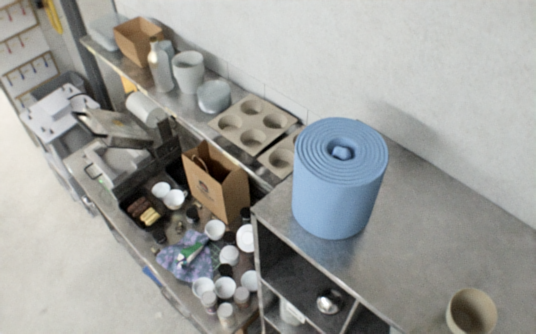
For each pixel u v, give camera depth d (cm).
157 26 168.6
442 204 92.2
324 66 110.3
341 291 114.8
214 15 133.5
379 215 90.3
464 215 90.0
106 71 308.2
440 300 76.0
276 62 124.6
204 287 157.8
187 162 169.2
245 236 168.9
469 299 72.1
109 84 317.4
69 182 254.7
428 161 102.1
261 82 137.0
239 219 181.4
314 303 112.4
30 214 286.8
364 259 82.8
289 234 87.1
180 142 214.4
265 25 117.9
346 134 79.9
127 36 161.5
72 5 258.8
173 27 158.9
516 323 71.6
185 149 210.9
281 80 128.2
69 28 268.0
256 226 95.2
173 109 139.3
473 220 88.9
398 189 95.4
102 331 228.8
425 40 82.3
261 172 119.8
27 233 275.1
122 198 188.8
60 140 239.9
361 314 109.8
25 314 232.8
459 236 86.1
